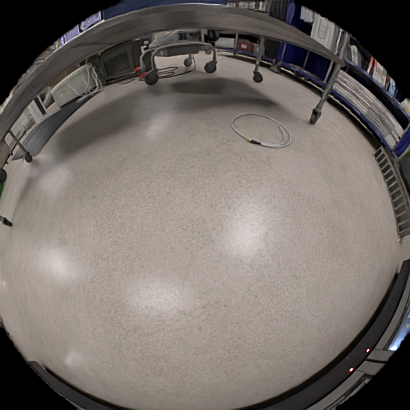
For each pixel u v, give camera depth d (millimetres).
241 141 403
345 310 214
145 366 178
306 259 277
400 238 280
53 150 443
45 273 230
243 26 189
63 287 228
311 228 305
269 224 307
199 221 307
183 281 262
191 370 183
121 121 463
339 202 337
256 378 167
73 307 212
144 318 228
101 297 236
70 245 273
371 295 212
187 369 184
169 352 201
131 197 326
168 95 545
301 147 415
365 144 567
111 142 410
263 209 320
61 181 353
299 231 302
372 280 233
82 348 164
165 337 215
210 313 239
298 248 287
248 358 195
